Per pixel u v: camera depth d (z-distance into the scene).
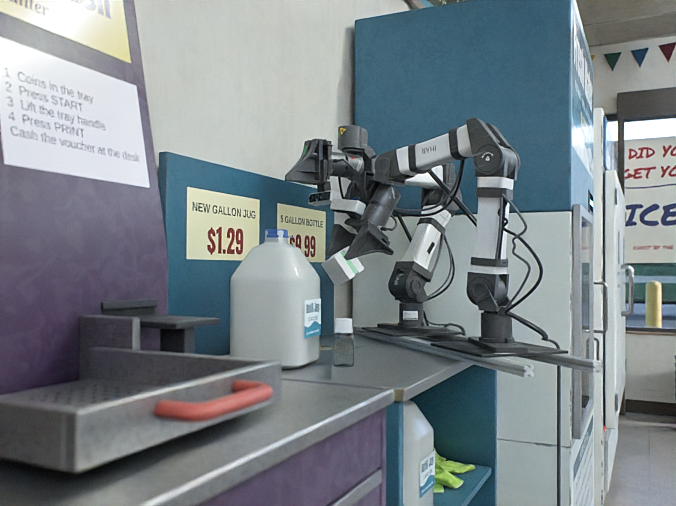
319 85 1.867
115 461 0.481
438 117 1.904
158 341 0.912
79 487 0.424
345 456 0.679
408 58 1.947
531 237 1.784
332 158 1.498
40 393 0.665
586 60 2.175
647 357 4.894
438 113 1.904
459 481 1.476
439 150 1.382
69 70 0.824
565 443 1.737
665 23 4.622
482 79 1.849
